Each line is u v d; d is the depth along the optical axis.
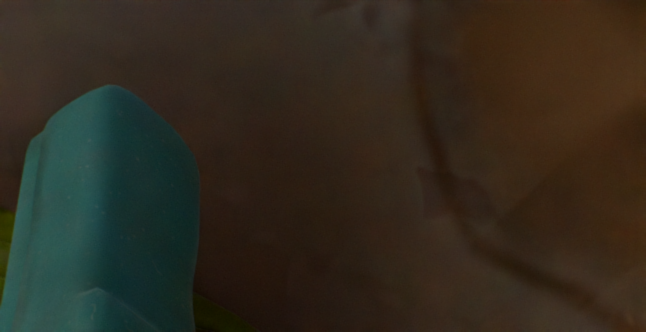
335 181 0.178
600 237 0.180
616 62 0.169
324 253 0.183
